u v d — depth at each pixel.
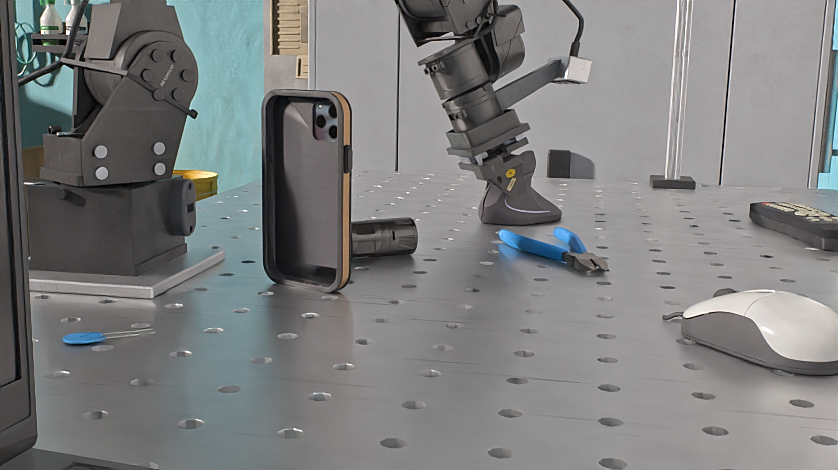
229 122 4.015
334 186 0.717
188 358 0.564
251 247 0.888
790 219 0.998
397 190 1.282
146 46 0.731
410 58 1.525
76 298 0.695
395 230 0.847
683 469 0.425
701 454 0.442
